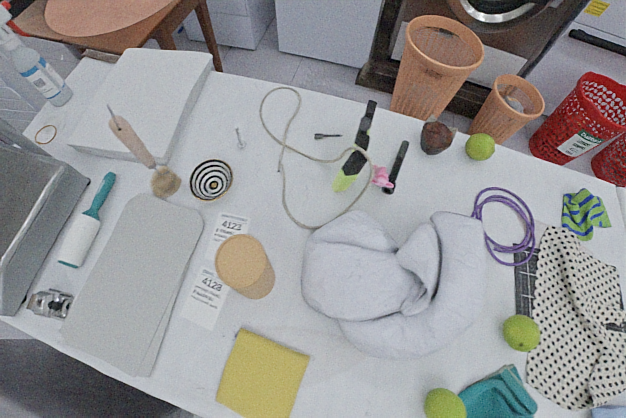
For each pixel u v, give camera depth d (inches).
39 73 24.13
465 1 49.31
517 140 69.16
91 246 21.89
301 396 18.27
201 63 28.07
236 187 24.21
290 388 18.11
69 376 29.33
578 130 53.61
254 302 20.67
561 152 59.98
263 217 23.20
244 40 75.69
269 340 19.40
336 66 76.99
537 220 23.65
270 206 23.59
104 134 24.40
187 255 21.27
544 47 58.58
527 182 25.20
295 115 27.12
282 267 21.71
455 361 19.19
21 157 20.32
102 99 26.13
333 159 23.80
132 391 32.74
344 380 18.74
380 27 76.71
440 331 15.61
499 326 20.13
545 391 17.98
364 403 18.16
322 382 18.65
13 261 18.11
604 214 23.15
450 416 15.56
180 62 28.09
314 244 19.31
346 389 18.51
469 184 24.88
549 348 19.21
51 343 18.90
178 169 24.81
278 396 17.84
